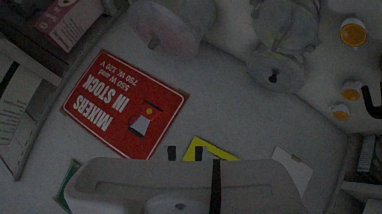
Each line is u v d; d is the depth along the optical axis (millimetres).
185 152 557
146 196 116
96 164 145
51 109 558
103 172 135
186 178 134
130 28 648
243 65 636
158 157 177
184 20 367
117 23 652
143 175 136
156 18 383
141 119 566
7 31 610
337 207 511
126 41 633
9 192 464
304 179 550
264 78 550
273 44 288
